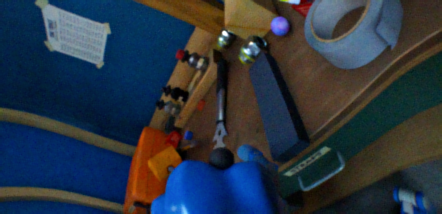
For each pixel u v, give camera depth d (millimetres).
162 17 711
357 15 211
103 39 737
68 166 956
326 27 242
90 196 930
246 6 368
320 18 235
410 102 254
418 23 150
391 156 589
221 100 487
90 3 620
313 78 264
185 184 107
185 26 750
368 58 180
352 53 179
